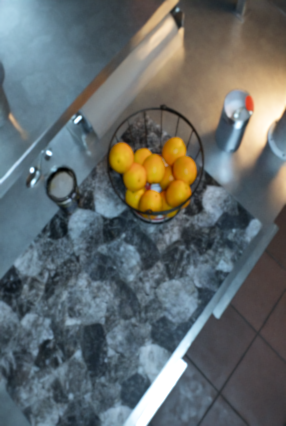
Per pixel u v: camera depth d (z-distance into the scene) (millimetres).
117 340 967
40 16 768
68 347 965
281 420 1624
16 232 1058
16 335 977
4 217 1072
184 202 891
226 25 1245
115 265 1023
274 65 1195
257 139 1121
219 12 1261
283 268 1815
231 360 1702
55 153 1125
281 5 1265
